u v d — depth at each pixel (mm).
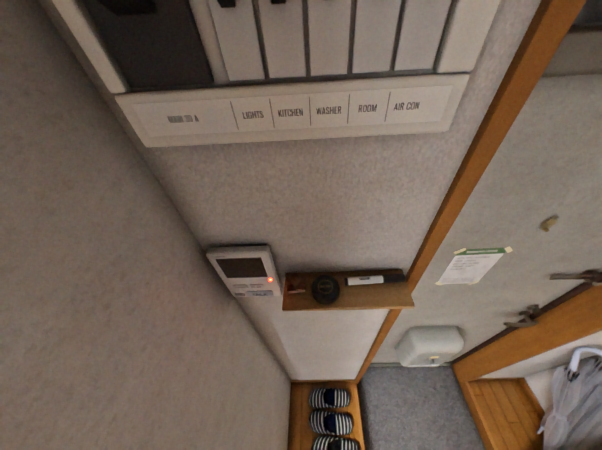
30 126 179
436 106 192
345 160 297
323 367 1199
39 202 183
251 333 709
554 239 601
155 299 306
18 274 168
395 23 157
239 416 585
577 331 796
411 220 380
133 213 275
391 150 287
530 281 765
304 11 157
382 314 675
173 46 165
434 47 167
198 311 411
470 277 744
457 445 1300
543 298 861
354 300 446
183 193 337
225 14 153
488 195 490
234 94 185
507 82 224
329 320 710
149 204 301
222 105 191
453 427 1357
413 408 1432
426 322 1041
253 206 356
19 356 167
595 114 367
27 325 172
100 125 237
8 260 163
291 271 497
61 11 149
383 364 1606
